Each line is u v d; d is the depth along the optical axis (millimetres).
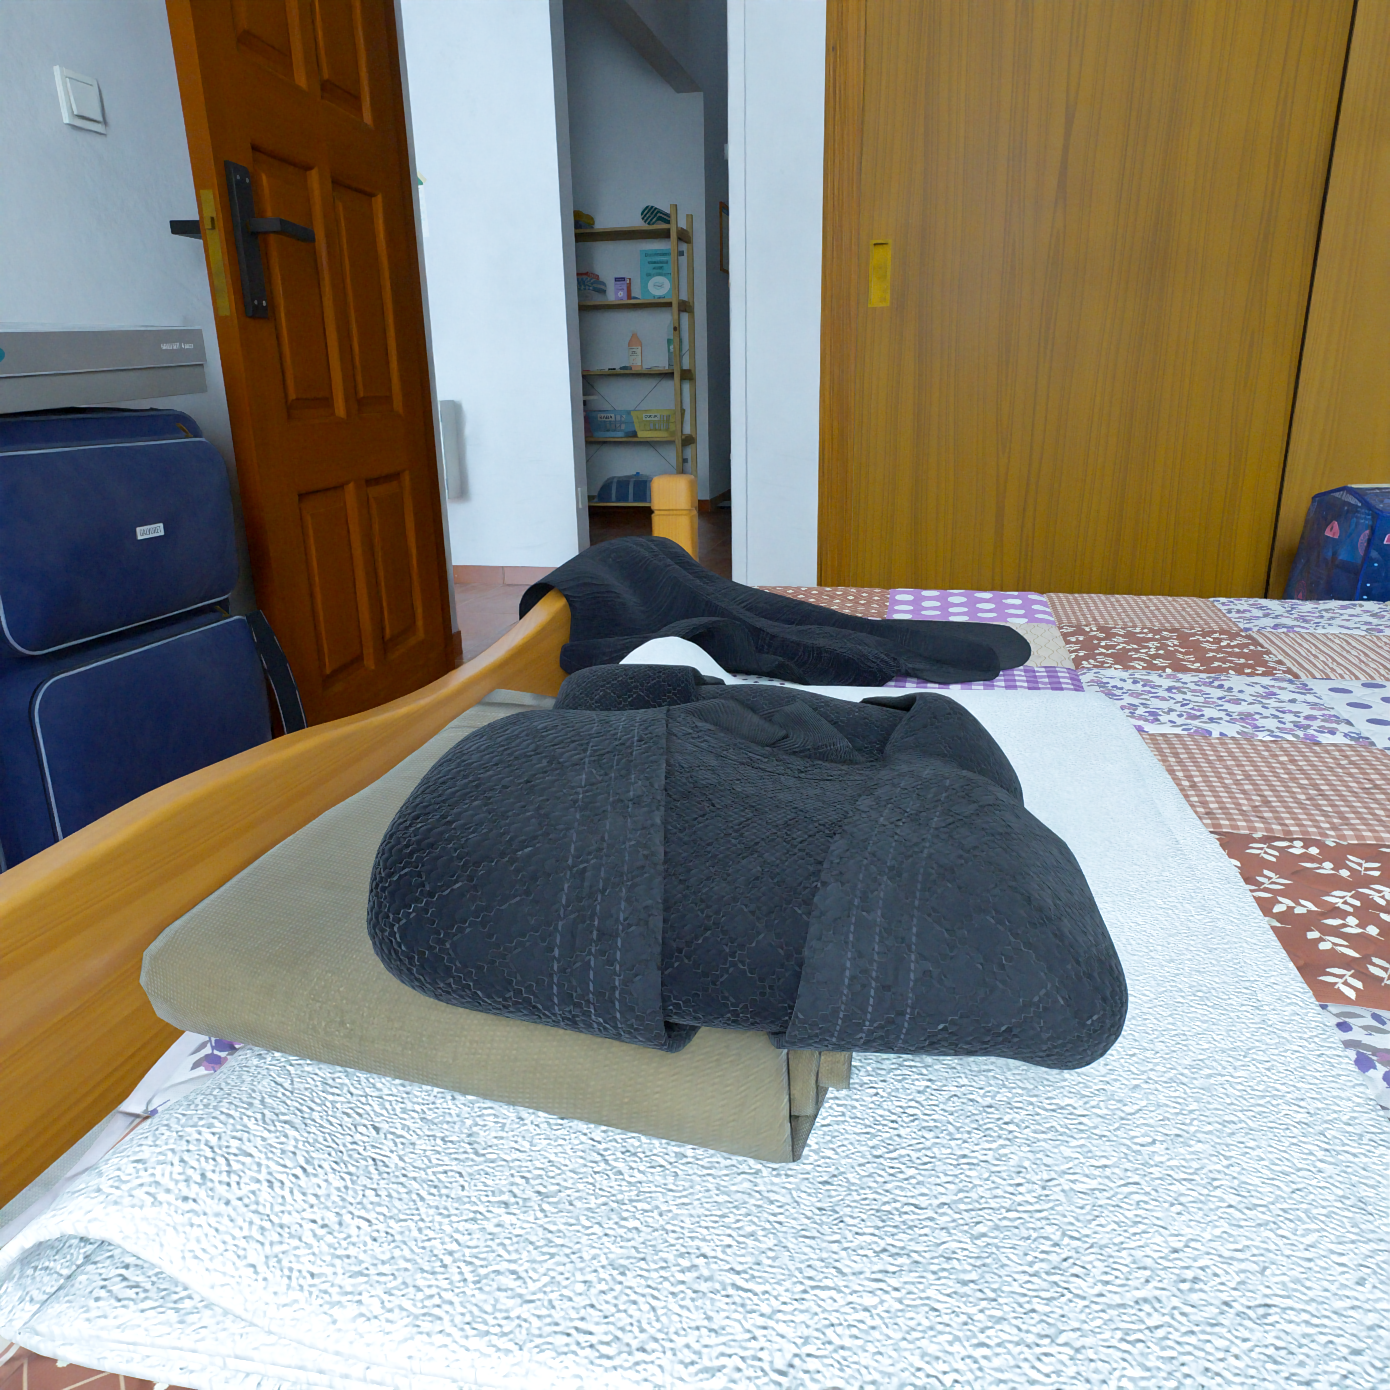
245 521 1992
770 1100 354
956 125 2333
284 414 2053
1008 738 807
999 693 921
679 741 521
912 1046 345
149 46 1941
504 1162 378
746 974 352
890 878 379
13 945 444
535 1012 350
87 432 1440
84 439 1434
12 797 1345
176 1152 342
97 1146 422
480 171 3980
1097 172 2299
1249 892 572
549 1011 349
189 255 2055
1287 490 2364
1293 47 2165
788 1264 332
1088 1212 352
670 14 5319
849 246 2401
